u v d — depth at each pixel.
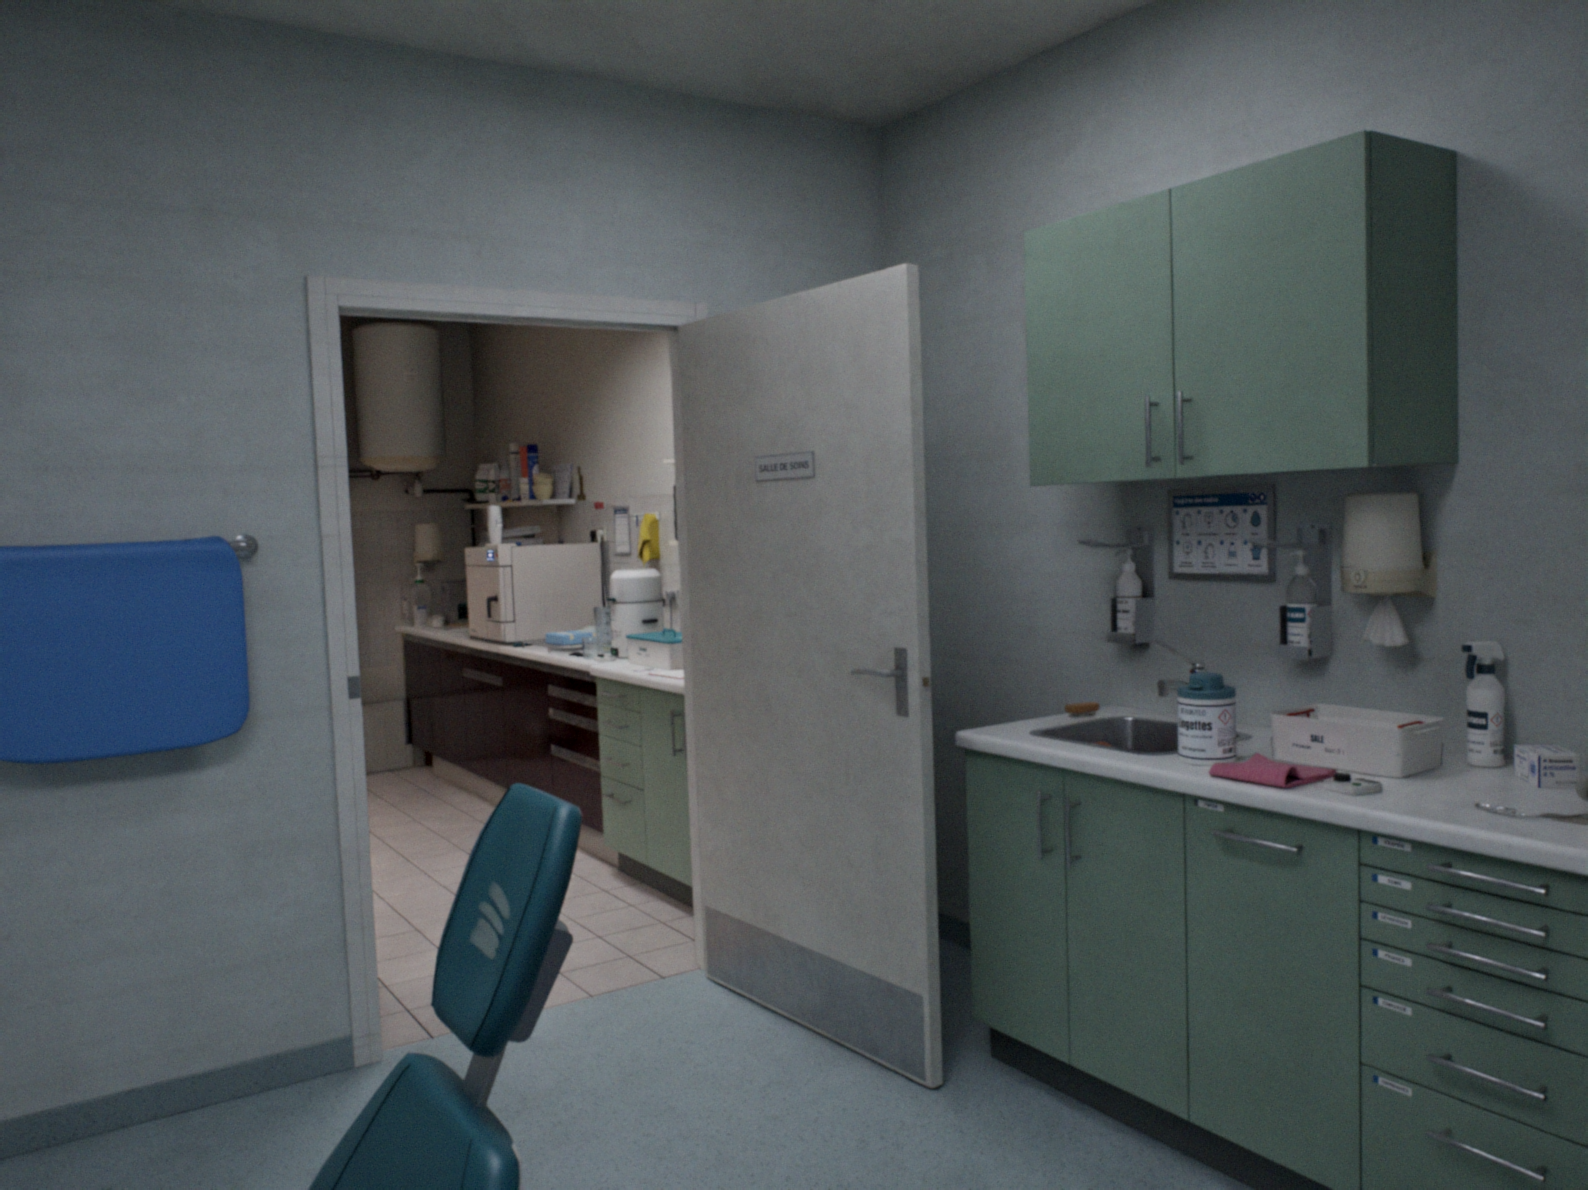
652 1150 2.859
